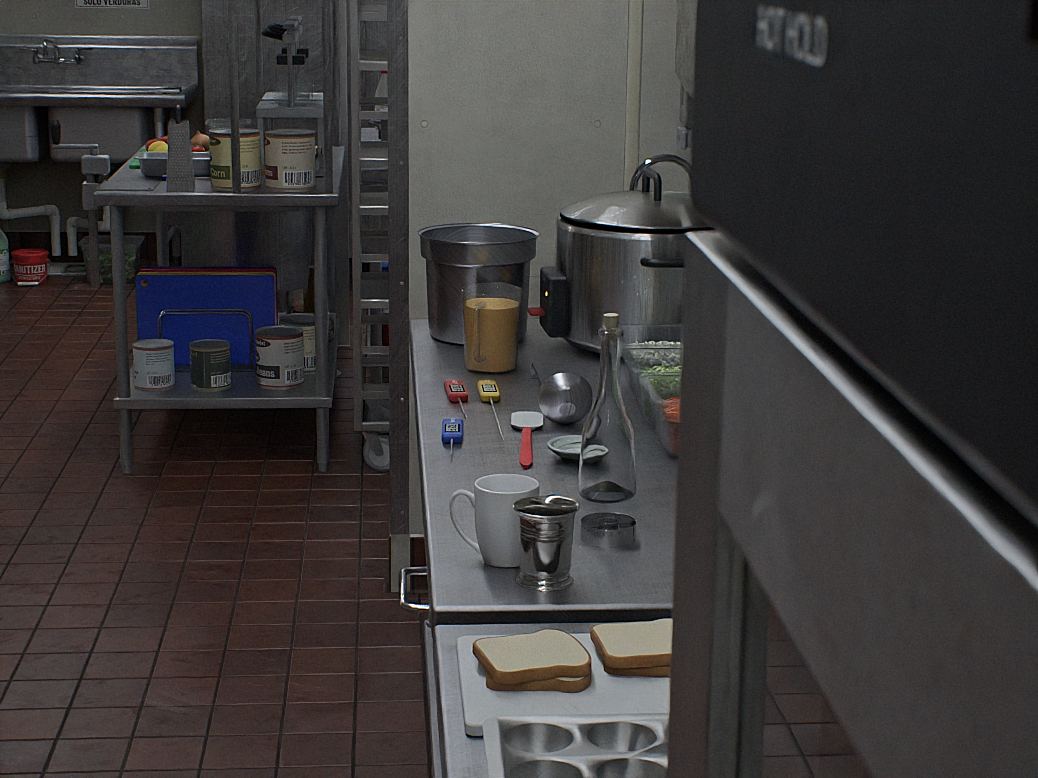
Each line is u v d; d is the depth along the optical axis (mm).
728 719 496
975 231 273
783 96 402
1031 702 252
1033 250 249
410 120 4474
